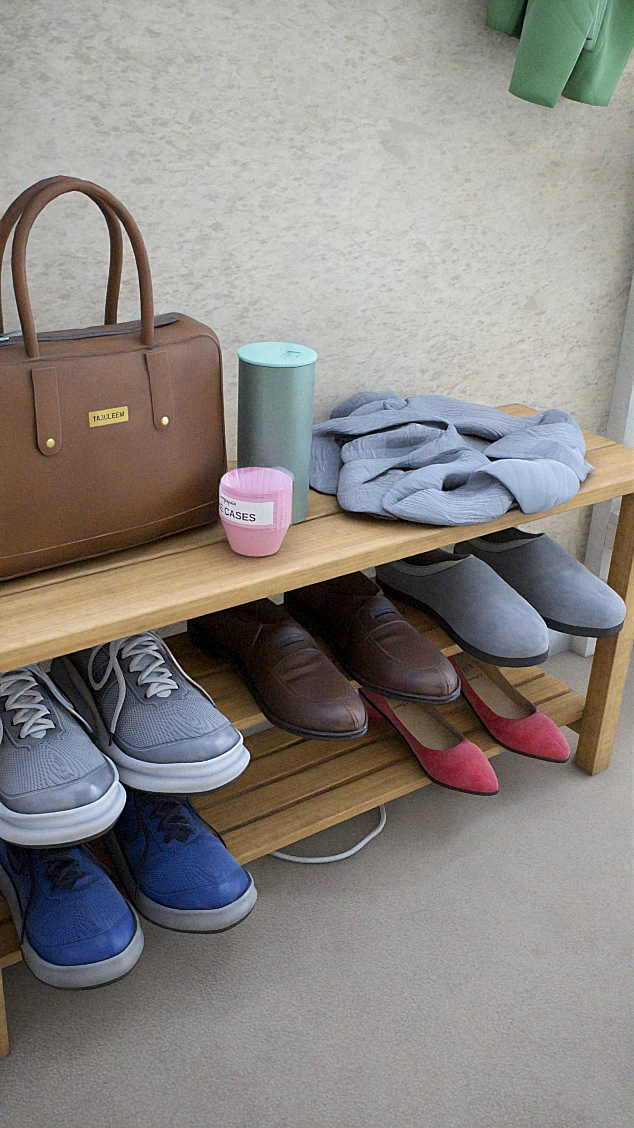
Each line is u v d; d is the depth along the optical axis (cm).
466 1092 109.7
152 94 111.0
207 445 110.0
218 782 103.3
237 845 126.8
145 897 115.2
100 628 97.2
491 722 147.6
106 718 109.1
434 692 119.6
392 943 126.7
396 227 134.9
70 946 105.7
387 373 142.9
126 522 105.9
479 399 154.6
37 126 105.7
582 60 133.8
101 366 99.7
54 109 106.0
